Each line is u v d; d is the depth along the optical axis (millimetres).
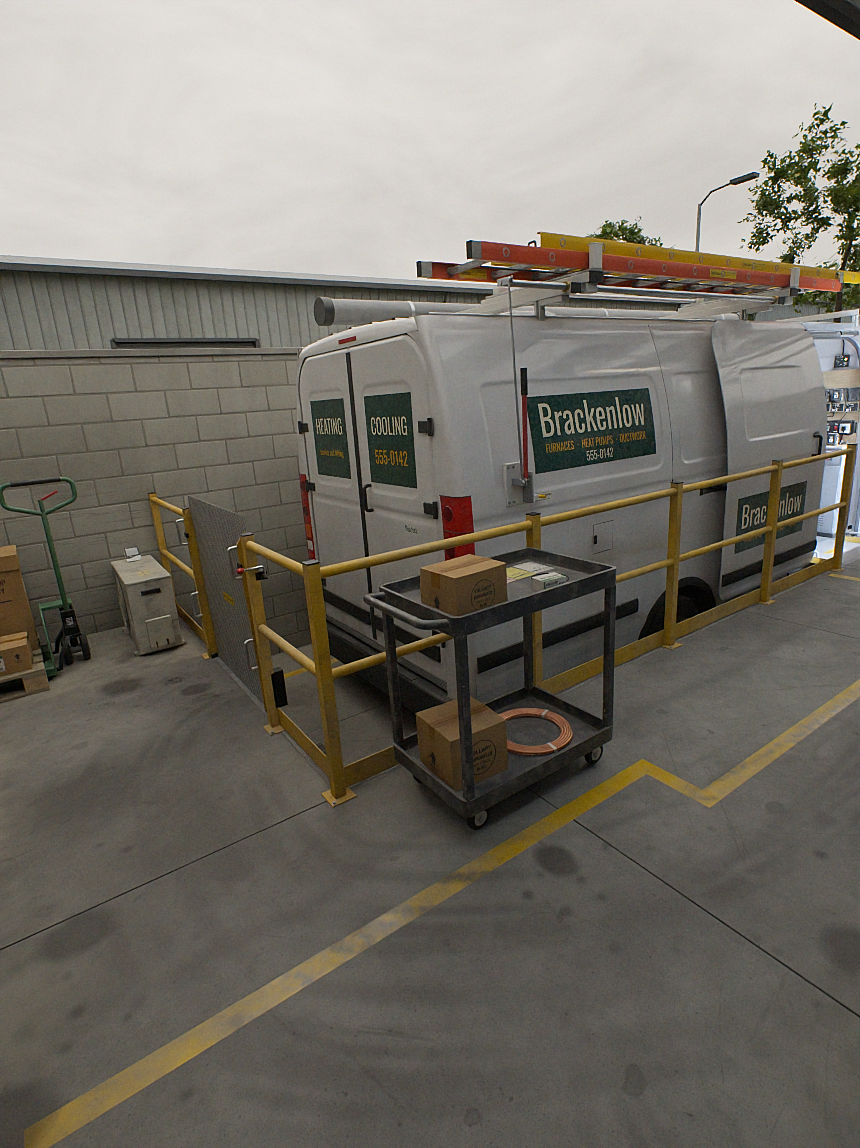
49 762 2850
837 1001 1526
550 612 3421
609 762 2556
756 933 1723
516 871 2007
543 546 3286
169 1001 1643
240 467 4956
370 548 3777
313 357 3891
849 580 4570
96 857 2206
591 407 3401
